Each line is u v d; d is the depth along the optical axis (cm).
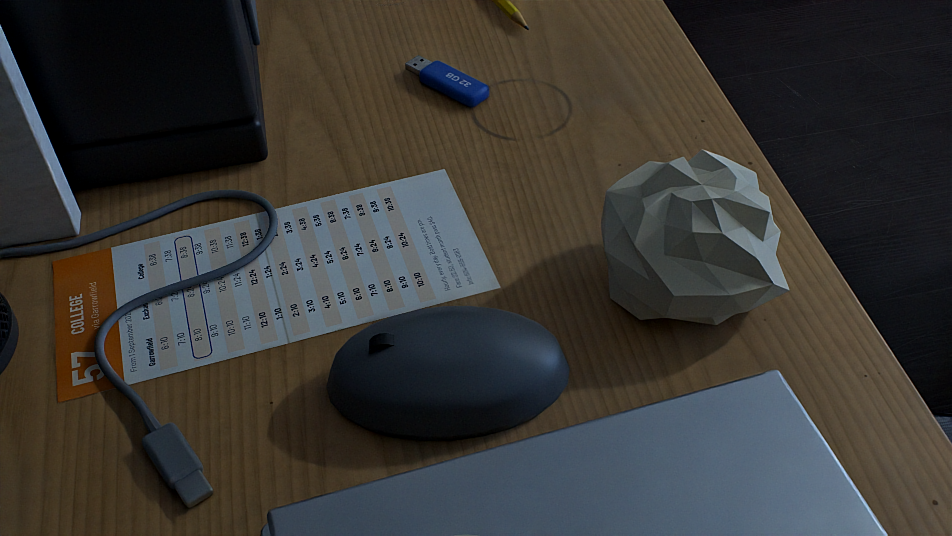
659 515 37.4
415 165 56.0
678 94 59.6
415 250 51.2
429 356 41.9
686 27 196.9
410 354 42.0
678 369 45.4
